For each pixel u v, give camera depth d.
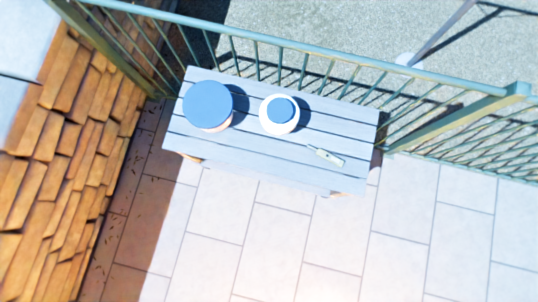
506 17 2.325
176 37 2.275
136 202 2.031
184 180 2.062
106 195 2.050
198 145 1.315
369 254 1.975
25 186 1.310
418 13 2.327
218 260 1.961
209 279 1.938
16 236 1.329
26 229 1.376
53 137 1.401
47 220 1.489
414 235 2.001
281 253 1.973
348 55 1.038
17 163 1.247
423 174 2.081
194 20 1.061
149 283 1.932
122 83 1.851
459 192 2.057
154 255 1.965
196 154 1.307
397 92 1.204
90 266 1.951
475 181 2.072
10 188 1.240
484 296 1.928
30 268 1.455
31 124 1.263
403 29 2.300
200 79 1.375
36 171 1.346
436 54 2.260
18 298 1.428
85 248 1.858
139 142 2.113
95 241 1.991
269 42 1.056
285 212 2.025
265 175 1.771
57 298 1.709
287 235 1.996
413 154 2.023
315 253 1.975
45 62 1.234
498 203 2.044
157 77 2.211
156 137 2.120
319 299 1.919
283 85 2.205
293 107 1.200
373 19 2.315
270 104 1.170
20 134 1.205
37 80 1.217
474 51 2.267
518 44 2.280
